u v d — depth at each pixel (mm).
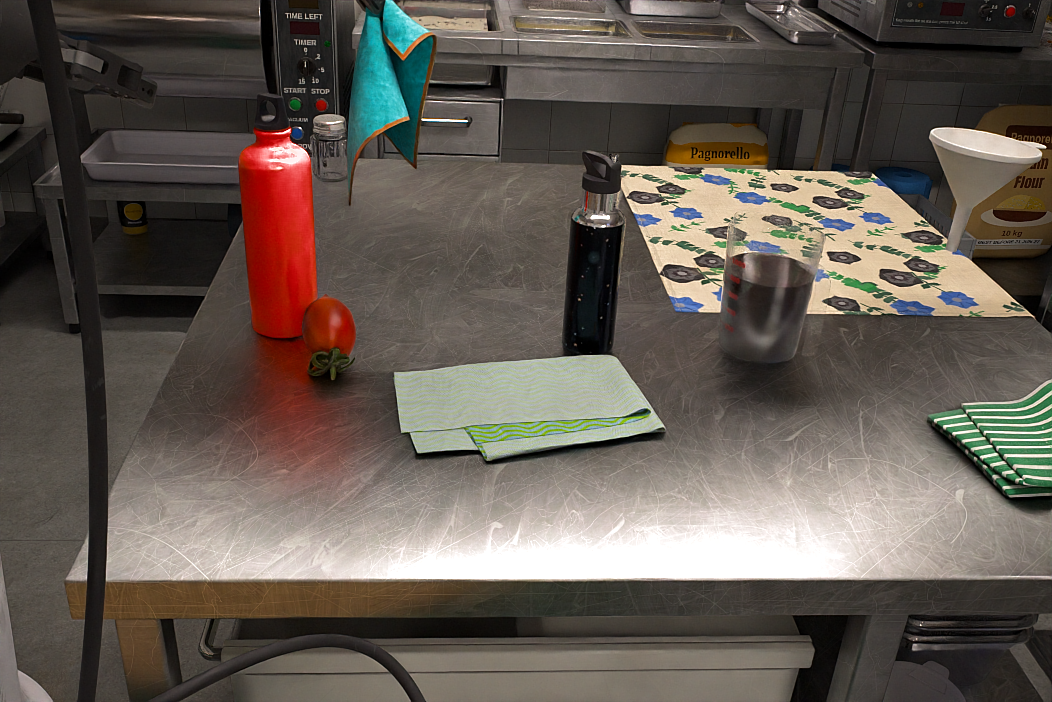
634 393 1035
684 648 947
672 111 3476
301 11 2628
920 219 1583
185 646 1951
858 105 3508
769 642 962
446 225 1467
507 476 929
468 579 804
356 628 1280
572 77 2748
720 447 989
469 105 2762
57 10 2671
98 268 3051
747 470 957
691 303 1274
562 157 3527
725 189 1669
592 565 826
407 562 817
